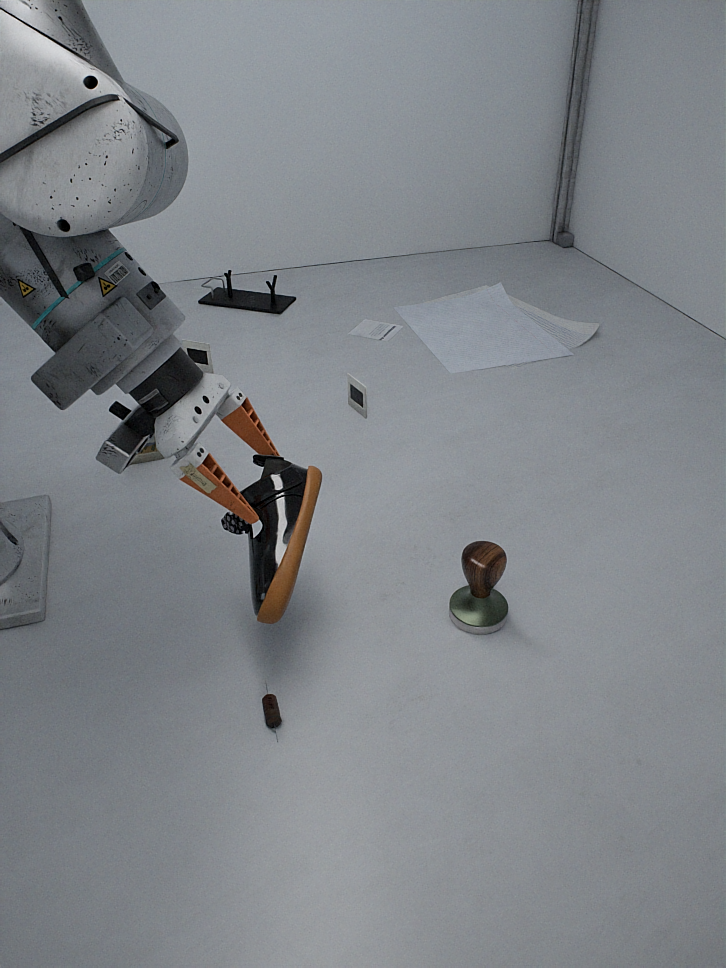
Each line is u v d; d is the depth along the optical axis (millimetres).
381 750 616
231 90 1338
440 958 484
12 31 387
